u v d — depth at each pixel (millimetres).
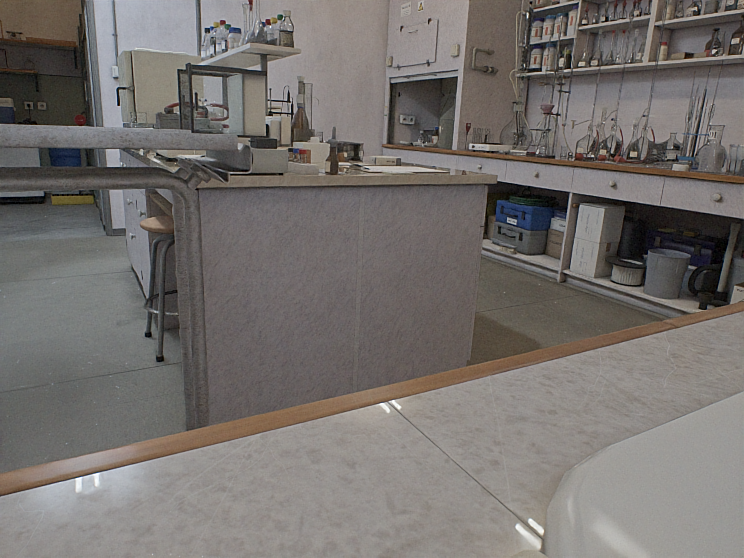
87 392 1838
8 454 1479
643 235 3722
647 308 3029
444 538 110
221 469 129
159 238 2189
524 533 112
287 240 1516
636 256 3460
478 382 181
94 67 3943
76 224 4717
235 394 1561
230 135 731
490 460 137
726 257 2815
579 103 4081
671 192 2781
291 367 1633
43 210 5348
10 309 2586
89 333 2343
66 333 2331
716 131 2862
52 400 1774
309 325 1626
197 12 3206
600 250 3275
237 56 2358
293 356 1626
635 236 3392
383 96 5215
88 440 1564
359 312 1706
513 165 3767
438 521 115
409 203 1693
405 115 5260
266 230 1477
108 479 123
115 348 2203
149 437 1594
